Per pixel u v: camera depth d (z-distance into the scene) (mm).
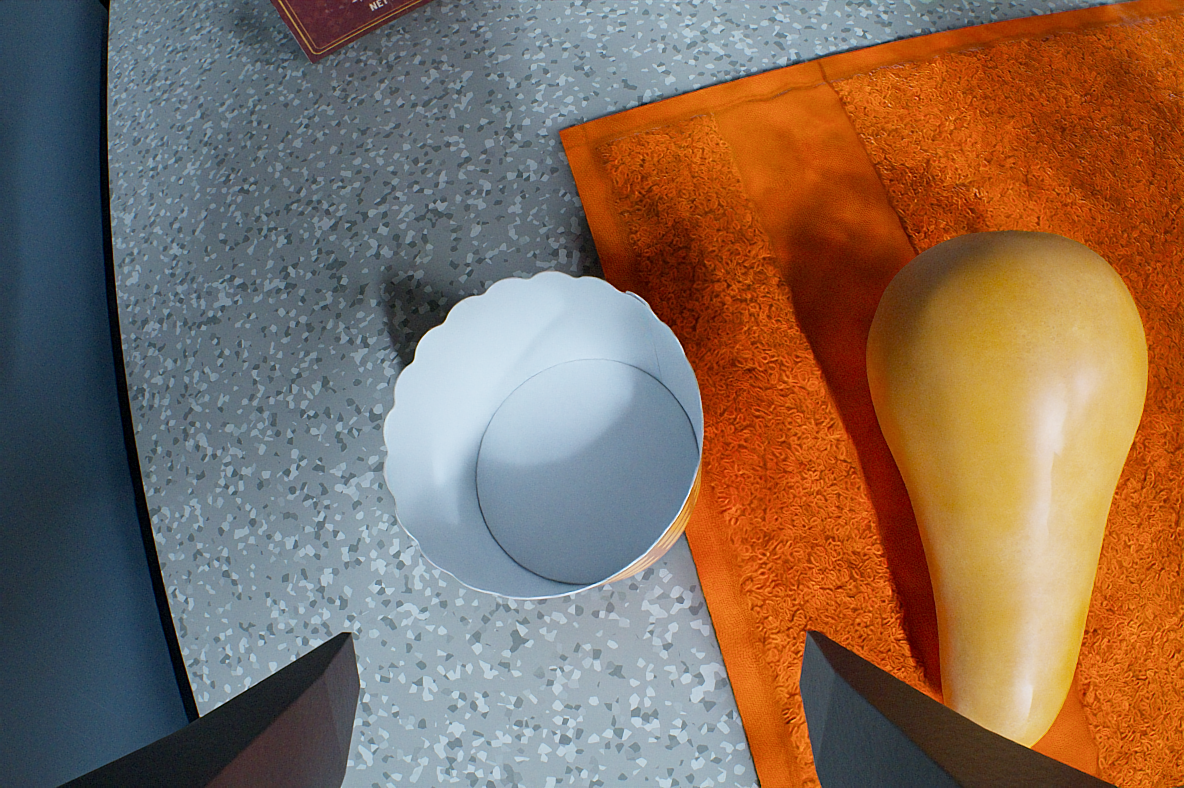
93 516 227
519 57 267
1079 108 229
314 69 281
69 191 275
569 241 242
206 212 268
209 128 281
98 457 242
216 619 223
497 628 212
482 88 265
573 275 239
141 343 256
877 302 219
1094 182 220
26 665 168
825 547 202
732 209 233
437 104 266
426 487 195
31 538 192
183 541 232
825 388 214
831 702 107
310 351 244
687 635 205
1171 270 209
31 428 210
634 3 268
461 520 204
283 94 279
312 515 228
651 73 257
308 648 217
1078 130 226
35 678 169
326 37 273
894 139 233
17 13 256
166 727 216
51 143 268
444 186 255
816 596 199
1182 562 185
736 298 225
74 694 182
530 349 214
